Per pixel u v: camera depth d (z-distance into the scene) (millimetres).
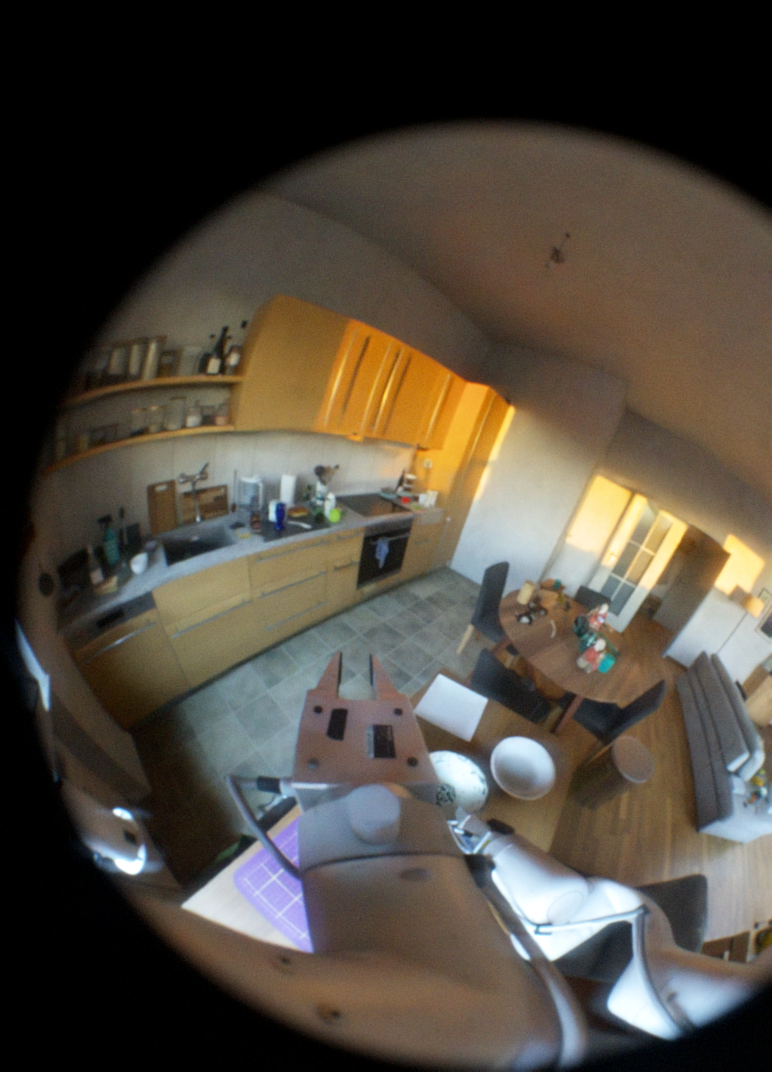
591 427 2460
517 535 3220
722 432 1861
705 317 647
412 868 58
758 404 1028
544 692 2289
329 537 1607
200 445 793
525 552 3250
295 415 1081
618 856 1141
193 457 788
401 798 89
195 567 769
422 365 1628
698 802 1538
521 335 2043
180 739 700
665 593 5114
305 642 1786
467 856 85
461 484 2811
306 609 1698
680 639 3707
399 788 104
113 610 351
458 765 497
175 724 732
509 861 209
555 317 1472
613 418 2329
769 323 340
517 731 667
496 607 2363
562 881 157
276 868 191
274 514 1321
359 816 62
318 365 984
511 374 2546
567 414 2506
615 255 532
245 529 1103
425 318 1565
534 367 2419
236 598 1099
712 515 2964
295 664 1592
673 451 2924
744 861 932
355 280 846
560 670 1461
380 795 73
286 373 855
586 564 4007
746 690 3166
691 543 4402
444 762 494
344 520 1713
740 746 1495
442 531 3009
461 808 393
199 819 469
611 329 1326
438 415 2180
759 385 842
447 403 2172
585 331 1525
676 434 2780
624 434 3136
